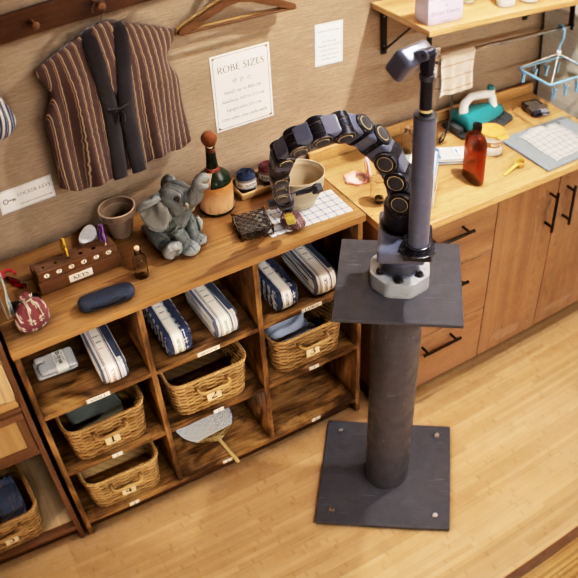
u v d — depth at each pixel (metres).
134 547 2.508
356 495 2.623
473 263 2.653
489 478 2.653
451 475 2.676
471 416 2.875
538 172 2.580
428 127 1.669
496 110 2.816
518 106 2.945
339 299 2.068
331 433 2.838
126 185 2.361
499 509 2.550
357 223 2.347
